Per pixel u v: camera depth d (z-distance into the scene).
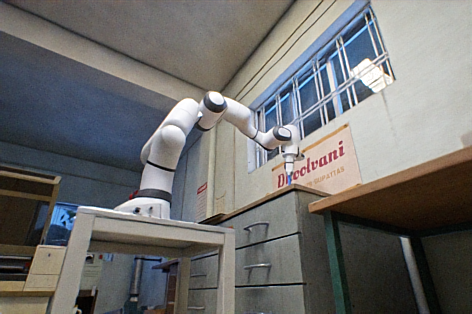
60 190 4.775
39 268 2.303
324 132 1.715
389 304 0.946
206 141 3.311
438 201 0.731
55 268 2.365
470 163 0.517
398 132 1.289
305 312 0.721
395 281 1.019
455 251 0.994
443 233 0.991
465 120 1.062
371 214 0.846
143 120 4.049
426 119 1.191
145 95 3.054
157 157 0.916
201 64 3.073
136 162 5.327
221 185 2.839
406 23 1.388
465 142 0.528
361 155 1.438
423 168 0.570
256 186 2.253
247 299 0.950
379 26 1.532
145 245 1.002
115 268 4.839
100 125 4.159
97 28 2.648
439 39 1.223
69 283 0.554
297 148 1.369
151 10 2.485
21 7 2.450
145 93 3.024
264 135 1.430
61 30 2.612
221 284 0.764
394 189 0.644
